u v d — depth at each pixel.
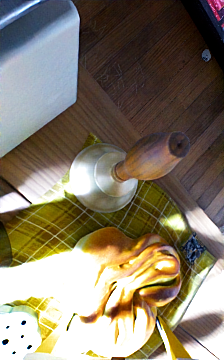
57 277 0.237
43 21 0.102
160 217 0.274
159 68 1.025
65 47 0.122
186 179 1.144
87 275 0.208
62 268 0.238
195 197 1.177
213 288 0.321
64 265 0.238
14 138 0.183
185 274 0.297
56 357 0.140
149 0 0.974
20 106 0.143
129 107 0.993
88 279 0.208
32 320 0.215
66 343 0.247
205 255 0.307
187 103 1.098
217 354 0.339
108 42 0.930
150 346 0.290
